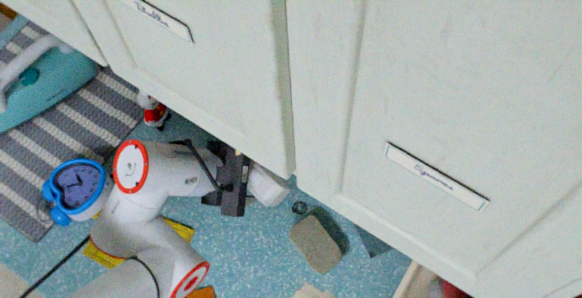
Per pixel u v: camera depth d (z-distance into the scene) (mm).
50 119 1342
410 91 409
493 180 441
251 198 1077
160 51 636
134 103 1356
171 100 750
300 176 692
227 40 511
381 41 389
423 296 1170
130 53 716
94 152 1307
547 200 429
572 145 357
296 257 1210
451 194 494
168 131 1329
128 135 1327
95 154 1305
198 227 1238
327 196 693
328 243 1188
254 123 638
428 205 548
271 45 473
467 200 486
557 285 518
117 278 821
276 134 626
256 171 1079
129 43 692
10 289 2083
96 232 930
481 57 337
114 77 1384
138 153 877
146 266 852
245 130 675
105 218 919
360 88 458
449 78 371
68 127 1333
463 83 366
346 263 1203
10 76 1235
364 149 540
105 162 1301
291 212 1249
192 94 689
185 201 1262
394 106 439
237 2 447
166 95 745
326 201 710
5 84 1236
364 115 490
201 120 743
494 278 592
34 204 1260
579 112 325
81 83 1356
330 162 600
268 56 489
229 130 712
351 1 362
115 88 1372
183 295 918
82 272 1203
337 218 1242
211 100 667
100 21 666
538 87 329
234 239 1227
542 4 280
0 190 1274
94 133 1326
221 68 586
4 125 1307
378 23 377
